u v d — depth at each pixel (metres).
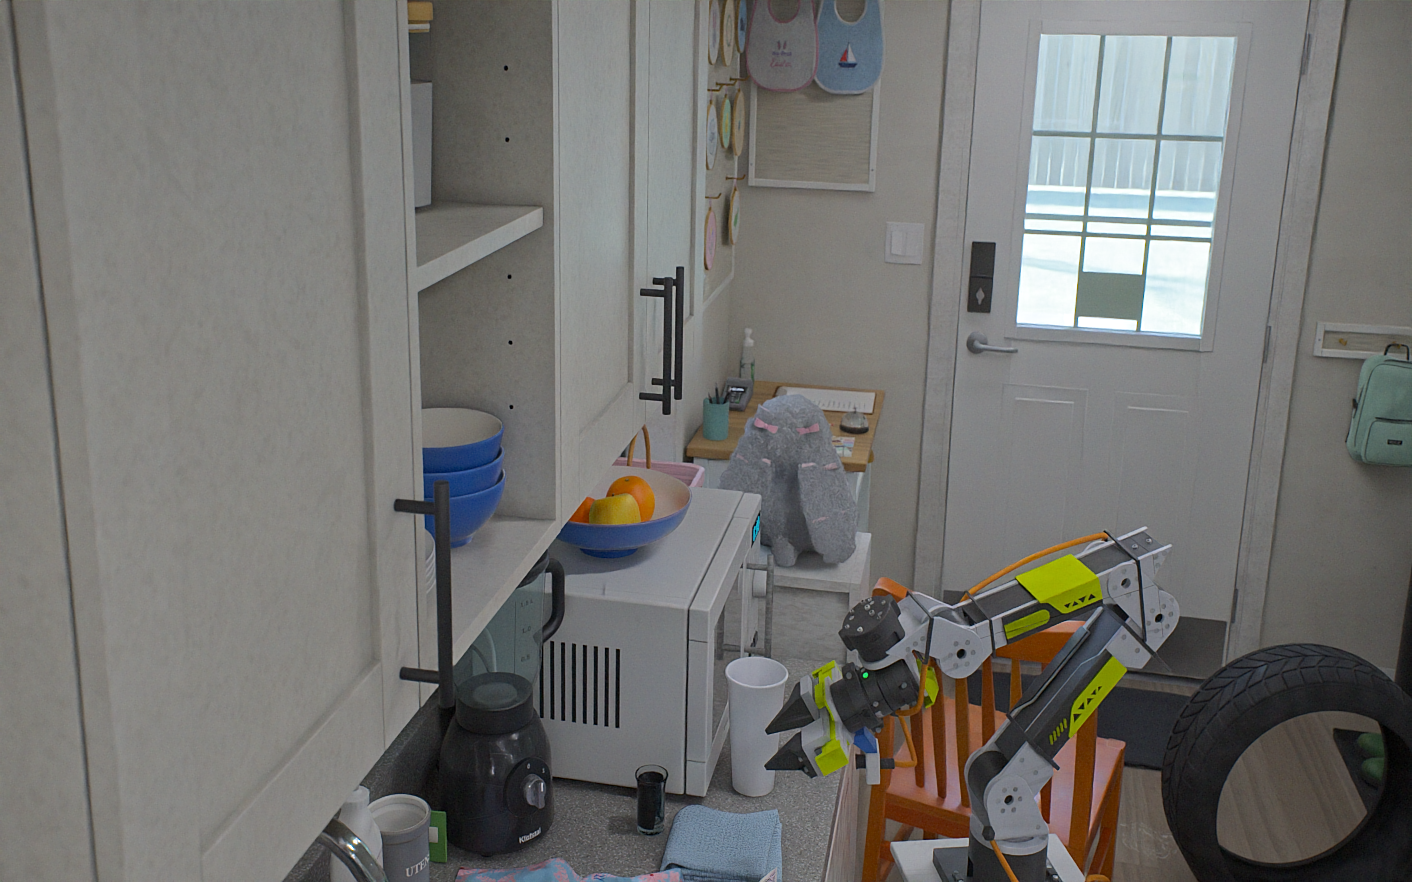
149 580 0.761
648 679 1.926
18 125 0.667
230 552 0.858
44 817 0.761
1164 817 3.739
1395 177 3.995
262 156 0.865
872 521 4.559
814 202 4.354
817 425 2.356
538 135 1.422
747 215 4.408
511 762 1.812
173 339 0.782
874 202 4.315
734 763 1.987
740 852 1.819
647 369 1.908
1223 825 3.713
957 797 2.896
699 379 4.058
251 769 0.904
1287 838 3.667
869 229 4.337
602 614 1.918
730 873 1.777
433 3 1.413
